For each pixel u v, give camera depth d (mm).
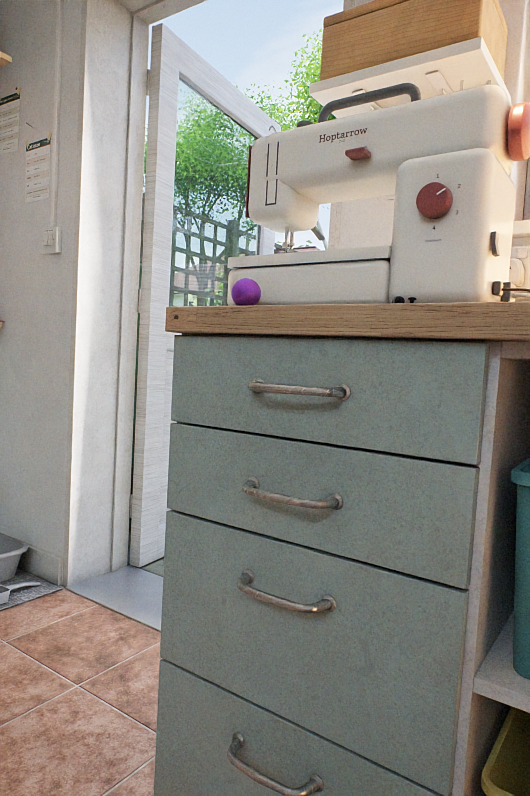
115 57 1911
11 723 1218
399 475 644
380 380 655
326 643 704
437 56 933
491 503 623
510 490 710
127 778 1082
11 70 2058
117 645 1569
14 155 2060
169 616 863
